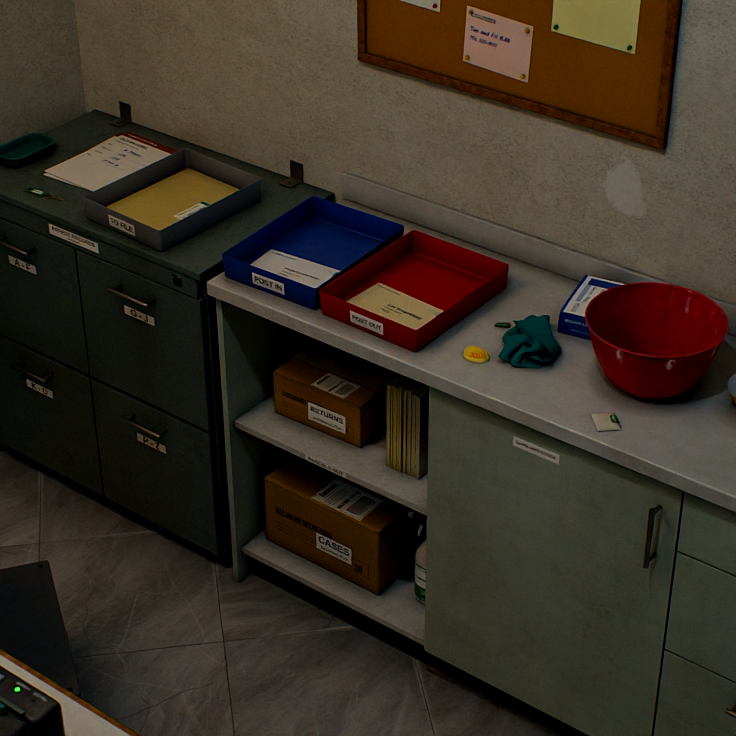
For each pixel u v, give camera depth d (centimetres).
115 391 415.1
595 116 345.7
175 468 413.8
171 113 430.9
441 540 362.5
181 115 428.8
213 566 425.0
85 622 407.5
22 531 437.8
